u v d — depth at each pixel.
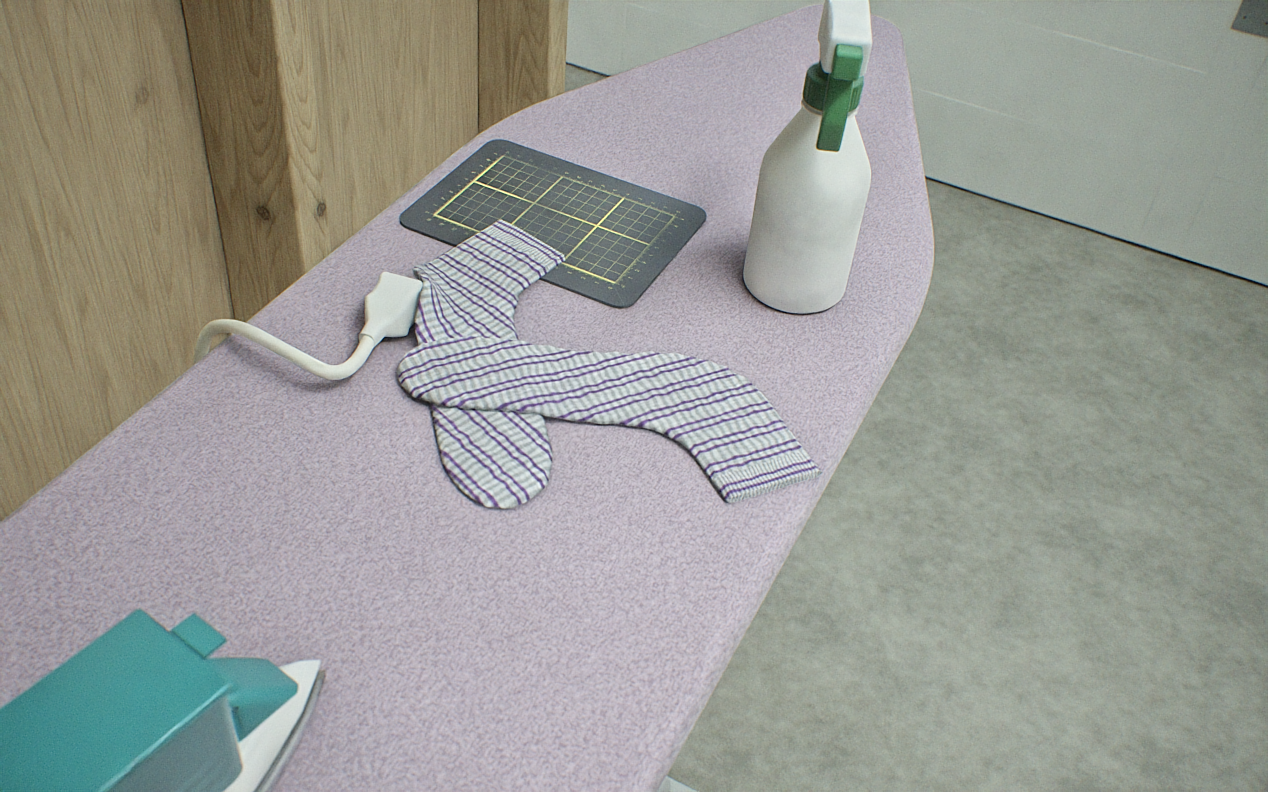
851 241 0.781
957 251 2.425
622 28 2.747
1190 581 1.836
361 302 0.788
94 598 0.607
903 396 2.100
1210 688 1.696
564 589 0.629
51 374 0.936
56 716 0.456
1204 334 2.280
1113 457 2.022
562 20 1.290
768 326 0.797
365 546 0.642
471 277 0.806
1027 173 2.494
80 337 0.950
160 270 1.005
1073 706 1.660
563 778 0.552
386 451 0.693
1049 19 2.304
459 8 1.271
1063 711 1.653
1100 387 2.150
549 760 0.558
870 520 1.885
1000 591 1.799
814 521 1.876
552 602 0.623
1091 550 1.869
